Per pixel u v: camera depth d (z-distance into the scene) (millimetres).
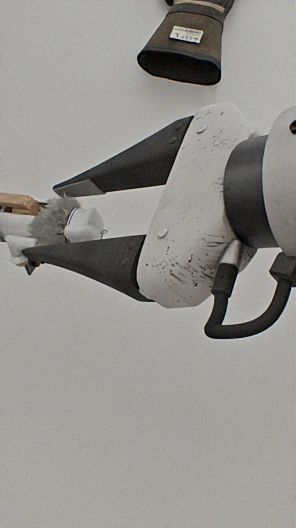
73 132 801
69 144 793
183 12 824
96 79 839
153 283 259
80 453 618
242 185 240
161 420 628
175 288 257
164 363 654
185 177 276
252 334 232
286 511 585
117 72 843
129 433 624
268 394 633
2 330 682
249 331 231
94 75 843
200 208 256
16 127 810
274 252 706
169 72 830
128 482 603
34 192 763
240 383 640
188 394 638
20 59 863
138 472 607
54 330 678
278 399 631
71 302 692
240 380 641
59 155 786
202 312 678
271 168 220
